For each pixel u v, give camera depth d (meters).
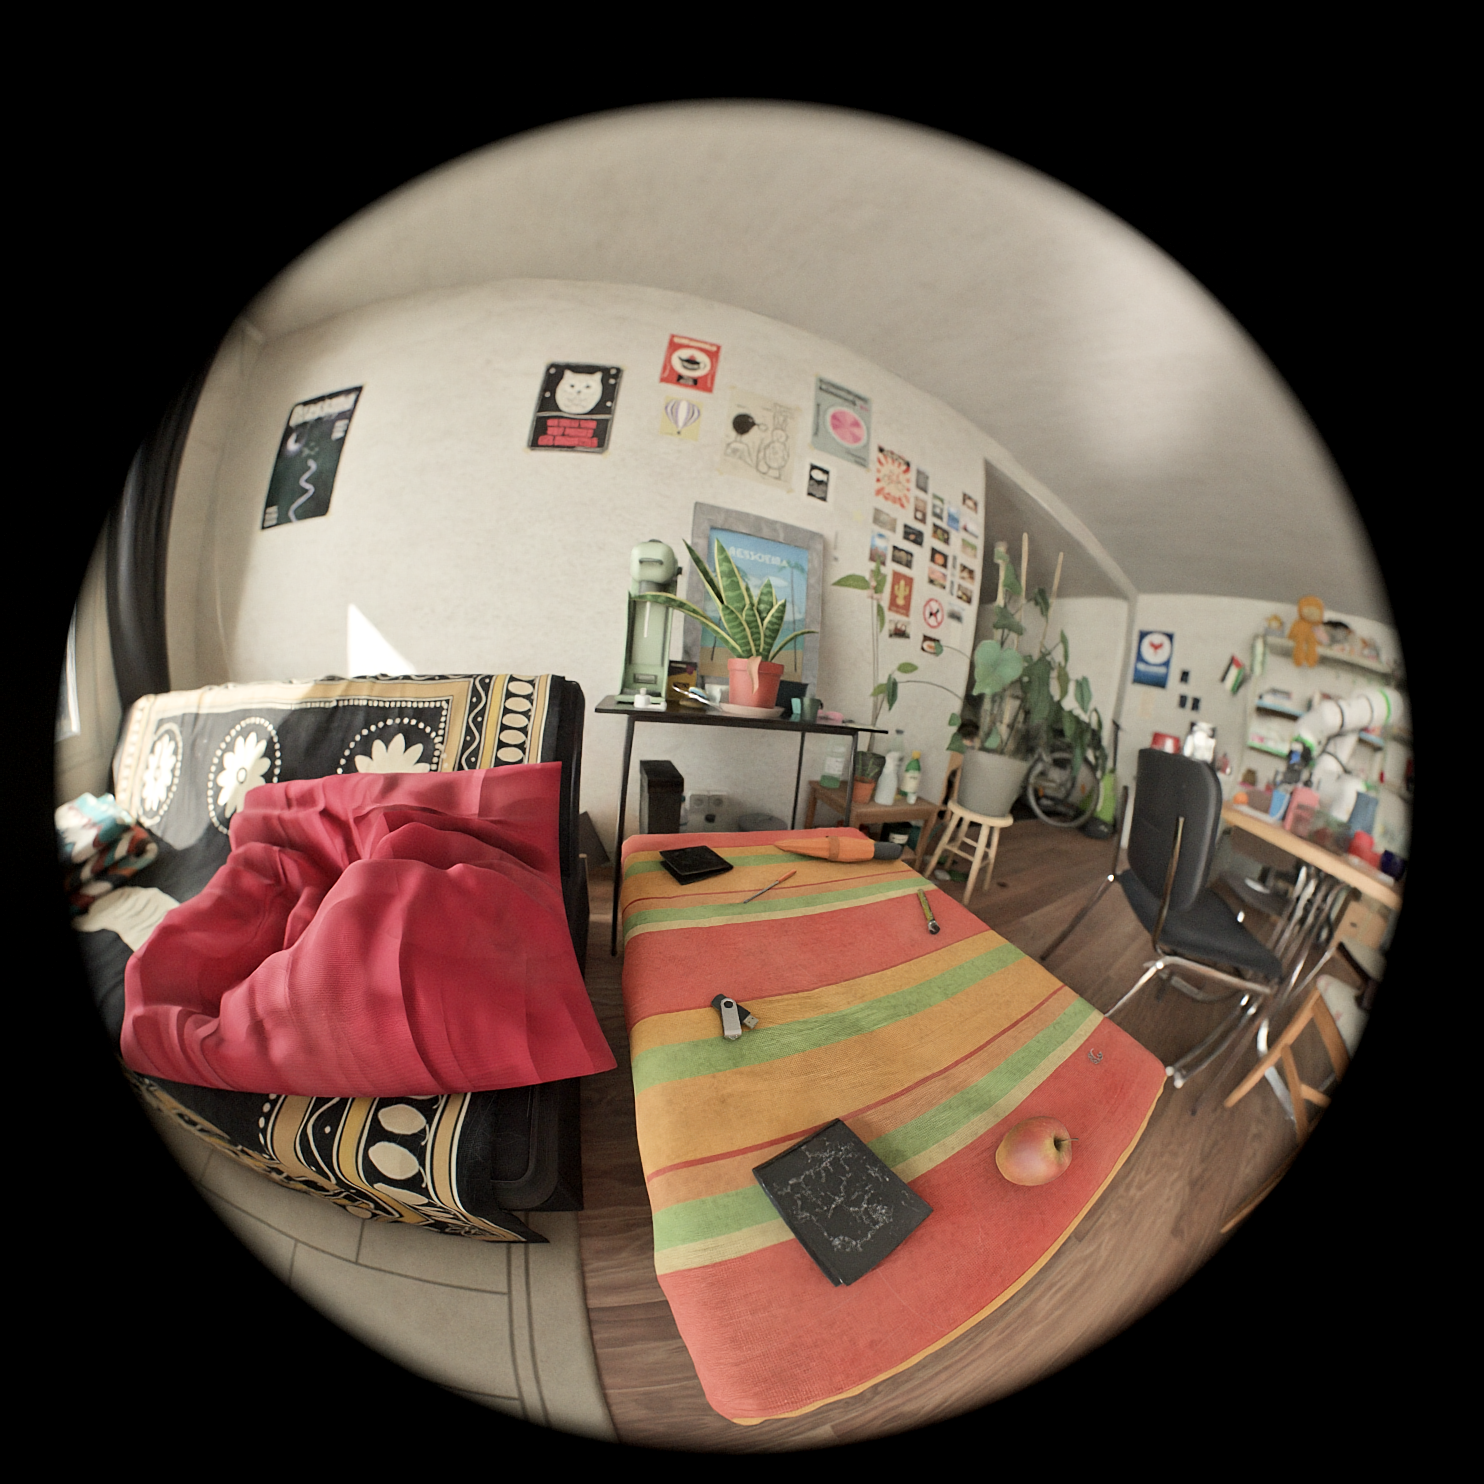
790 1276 0.104
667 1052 0.285
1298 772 0.339
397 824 0.322
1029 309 0.421
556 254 0.422
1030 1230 0.096
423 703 0.619
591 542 1.015
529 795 0.472
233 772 0.398
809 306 0.743
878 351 0.922
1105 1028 0.268
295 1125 0.102
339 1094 0.151
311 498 0.581
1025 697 1.158
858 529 1.259
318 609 0.741
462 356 0.594
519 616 1.021
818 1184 0.164
